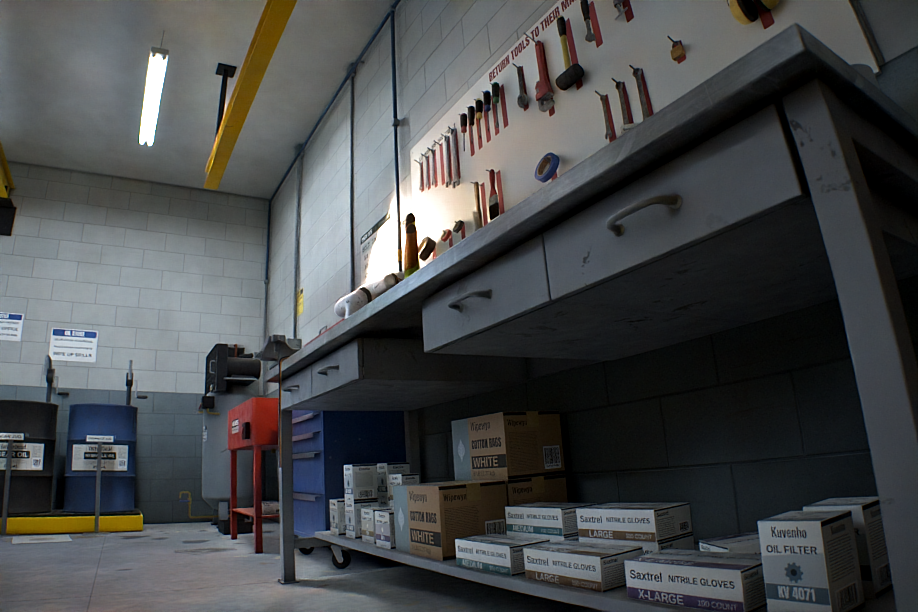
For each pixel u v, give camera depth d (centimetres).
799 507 119.5
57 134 467.7
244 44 391.5
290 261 527.9
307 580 229.7
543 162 209.4
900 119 69.6
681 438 151.0
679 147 75.3
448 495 157.5
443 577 225.9
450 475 251.9
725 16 146.3
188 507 501.1
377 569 252.1
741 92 63.0
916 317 102.6
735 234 71.9
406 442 274.1
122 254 533.9
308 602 189.8
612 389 175.4
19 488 384.6
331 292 415.7
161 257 553.3
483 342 128.1
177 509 495.6
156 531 420.6
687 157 75.1
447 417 259.0
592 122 191.5
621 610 93.5
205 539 373.4
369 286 260.3
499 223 103.5
